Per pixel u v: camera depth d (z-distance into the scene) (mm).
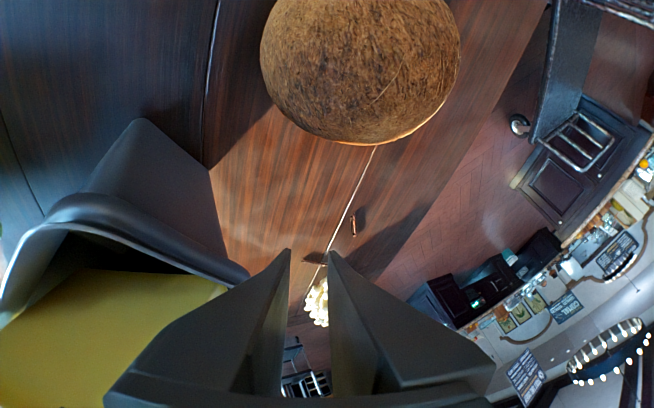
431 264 3055
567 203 1829
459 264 3729
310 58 93
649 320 2824
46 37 85
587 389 3112
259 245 318
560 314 5271
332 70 92
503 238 3991
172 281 127
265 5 141
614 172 1392
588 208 1626
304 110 113
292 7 90
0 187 119
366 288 70
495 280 4077
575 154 1726
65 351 64
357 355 54
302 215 310
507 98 1414
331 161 267
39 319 75
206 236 142
